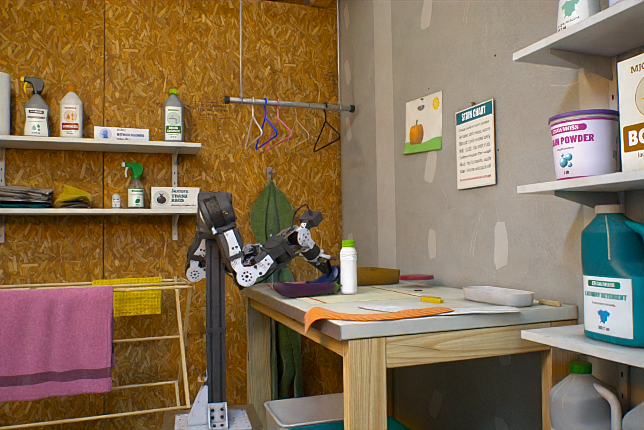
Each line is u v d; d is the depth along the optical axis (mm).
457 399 1903
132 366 2547
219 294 1788
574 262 1400
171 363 2608
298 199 2862
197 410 1746
